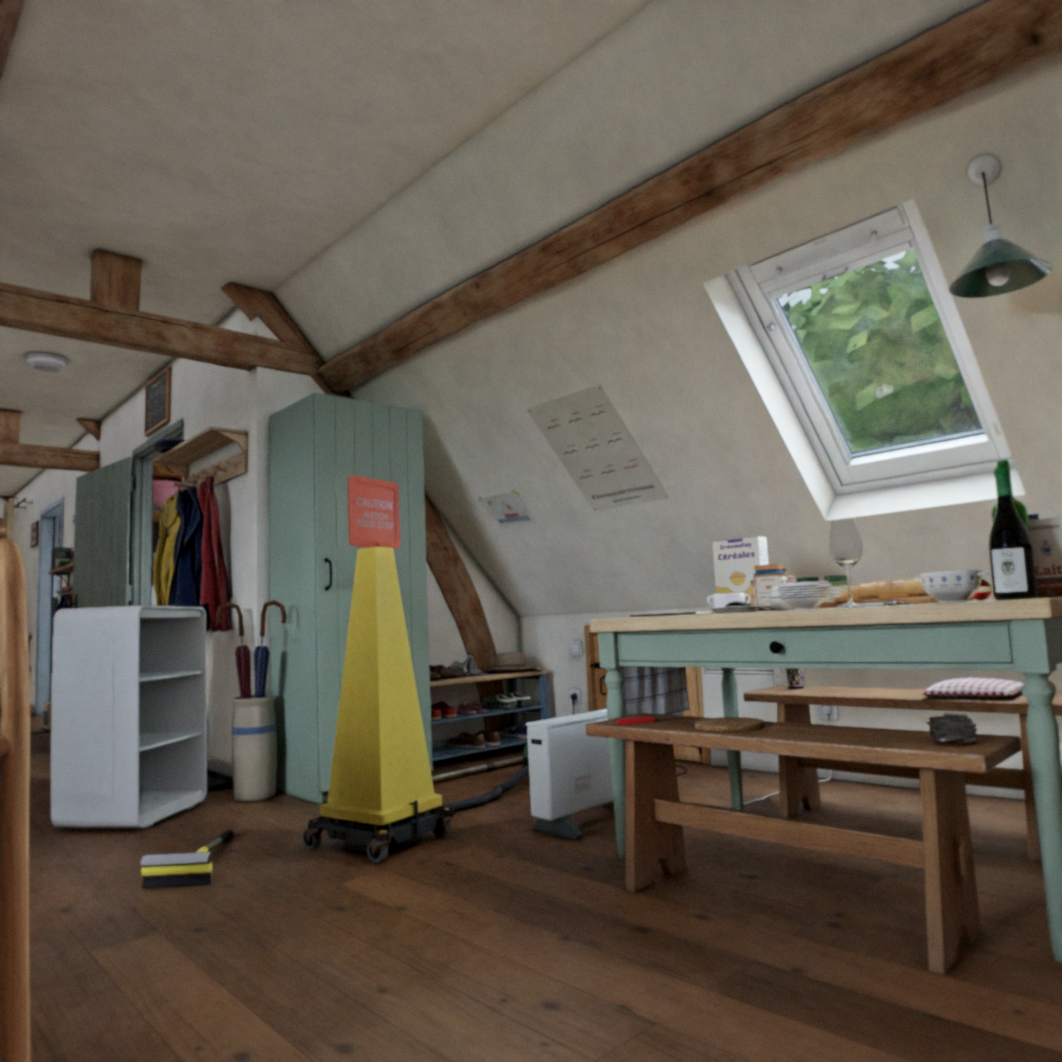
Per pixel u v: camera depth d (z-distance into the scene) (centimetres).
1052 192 197.2
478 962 169.6
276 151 278.7
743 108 223.6
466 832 277.4
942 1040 127.8
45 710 627.0
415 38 227.0
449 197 300.1
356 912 202.7
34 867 249.3
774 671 348.1
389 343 365.1
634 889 209.2
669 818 215.3
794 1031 134.3
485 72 243.3
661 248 268.0
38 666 757.7
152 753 345.9
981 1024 131.7
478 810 309.3
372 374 390.3
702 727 199.8
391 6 214.1
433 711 400.3
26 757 73.1
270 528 380.5
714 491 331.3
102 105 247.2
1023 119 190.1
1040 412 236.9
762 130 218.2
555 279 290.8
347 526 355.6
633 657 239.7
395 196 313.5
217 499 418.1
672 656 228.8
